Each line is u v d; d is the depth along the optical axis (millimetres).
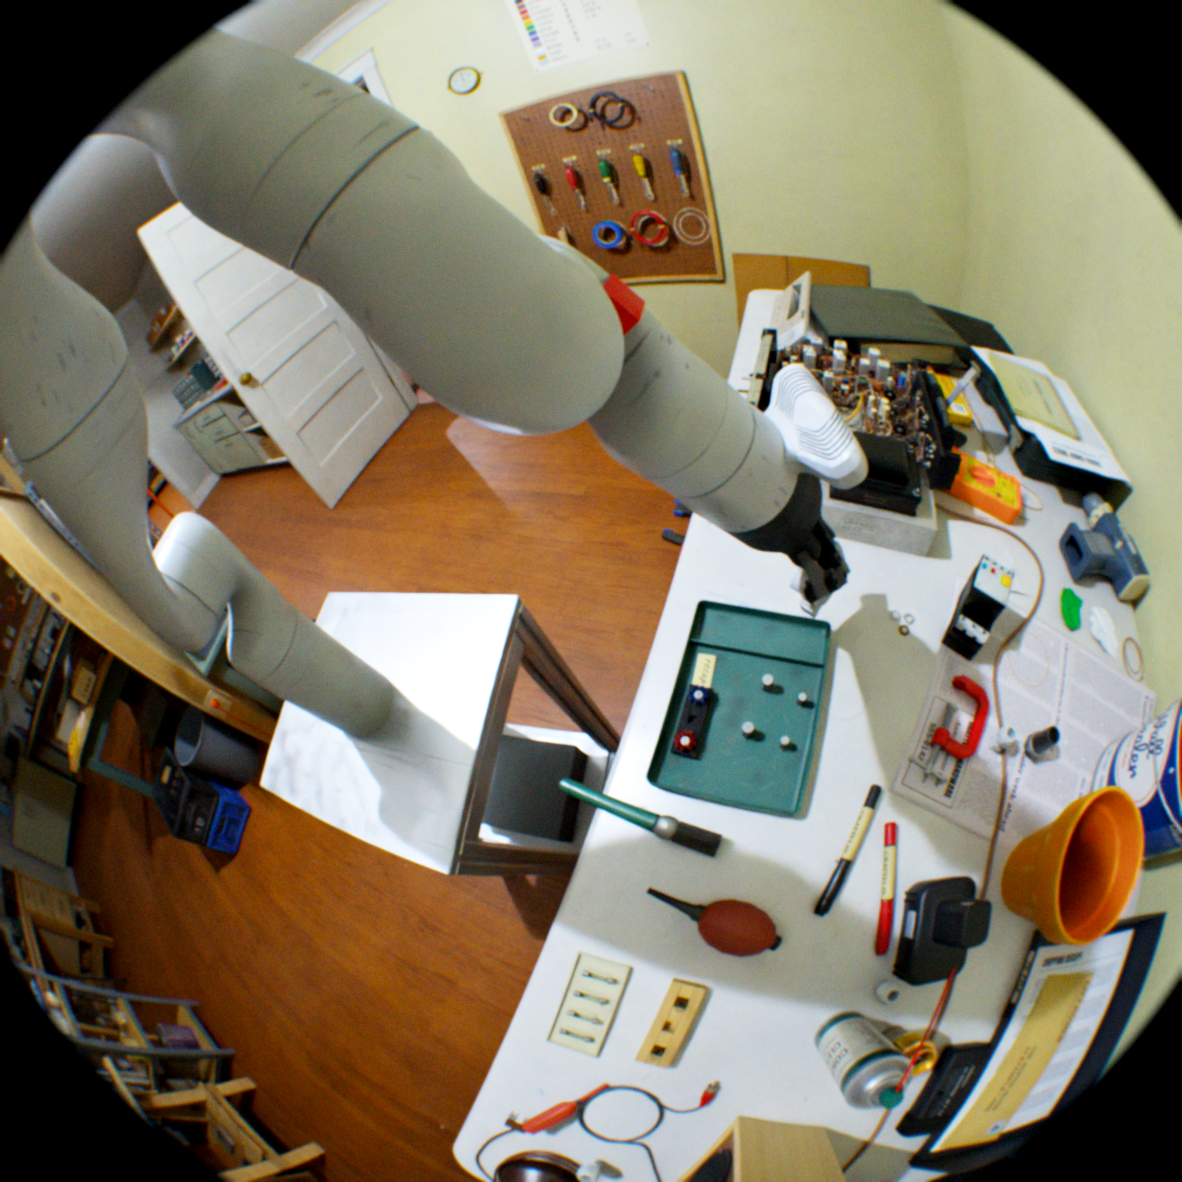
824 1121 152
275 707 1459
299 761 482
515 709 1308
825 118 617
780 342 705
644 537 1541
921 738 358
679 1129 188
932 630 412
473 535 1754
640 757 429
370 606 596
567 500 1729
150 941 911
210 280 1049
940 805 316
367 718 461
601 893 362
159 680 934
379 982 879
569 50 586
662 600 1391
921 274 955
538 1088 241
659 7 369
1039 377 451
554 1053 268
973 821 293
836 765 373
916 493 408
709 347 1623
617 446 203
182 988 771
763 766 392
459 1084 658
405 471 2173
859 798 349
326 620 607
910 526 434
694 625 486
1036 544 415
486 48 570
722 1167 123
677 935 324
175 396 2531
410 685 506
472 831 429
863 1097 107
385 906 1028
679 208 1111
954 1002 190
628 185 1075
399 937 966
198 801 1055
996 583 332
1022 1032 111
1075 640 332
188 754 1187
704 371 186
